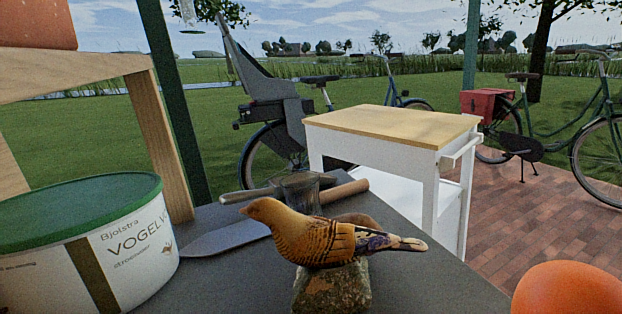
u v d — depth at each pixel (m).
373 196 0.518
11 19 0.155
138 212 0.286
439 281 0.322
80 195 0.298
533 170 2.613
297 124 1.713
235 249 0.381
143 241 0.293
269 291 0.312
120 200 0.286
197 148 1.725
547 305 0.190
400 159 0.829
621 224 1.779
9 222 0.250
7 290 0.234
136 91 0.369
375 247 0.286
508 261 1.479
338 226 0.285
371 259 0.359
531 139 2.297
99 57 0.190
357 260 0.298
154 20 1.457
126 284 0.282
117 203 0.280
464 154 1.074
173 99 1.591
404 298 0.301
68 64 0.142
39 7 0.184
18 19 0.161
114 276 0.272
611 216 1.867
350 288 0.281
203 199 1.822
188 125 1.666
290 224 0.267
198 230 0.425
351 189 0.509
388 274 0.334
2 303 0.239
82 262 0.251
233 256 0.368
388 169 0.870
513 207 1.994
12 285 0.232
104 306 0.271
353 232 0.283
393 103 2.240
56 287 0.245
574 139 2.060
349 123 0.976
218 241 0.388
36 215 0.261
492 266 1.447
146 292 0.301
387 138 0.826
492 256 1.518
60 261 0.241
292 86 1.608
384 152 0.859
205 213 0.471
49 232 0.232
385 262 0.353
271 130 1.674
